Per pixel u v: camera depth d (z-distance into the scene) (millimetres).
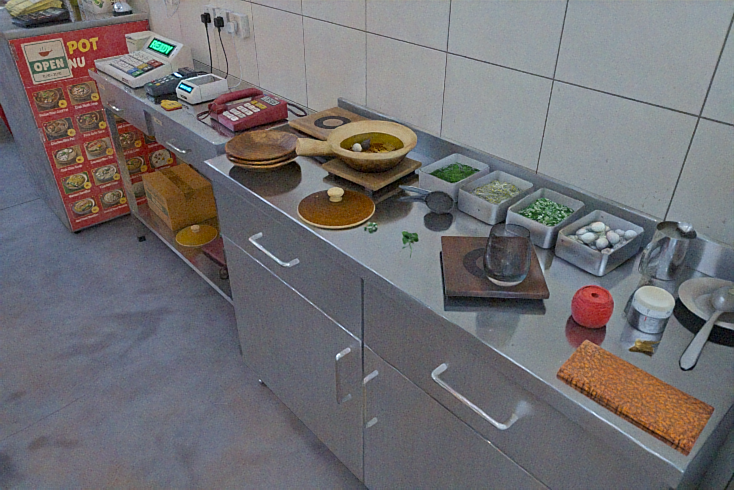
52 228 2927
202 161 1830
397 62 1544
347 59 1696
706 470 1222
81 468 1736
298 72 1912
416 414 1201
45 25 2407
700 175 1057
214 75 2065
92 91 2617
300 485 1686
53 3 2625
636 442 770
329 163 1459
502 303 1019
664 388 838
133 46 2352
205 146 1739
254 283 1609
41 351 2166
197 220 2605
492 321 978
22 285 2517
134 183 2942
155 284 2522
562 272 1099
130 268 2626
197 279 2553
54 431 1852
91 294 2462
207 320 2316
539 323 973
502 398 966
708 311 993
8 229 2919
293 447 1799
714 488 1286
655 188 1131
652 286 964
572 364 876
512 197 1244
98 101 2653
